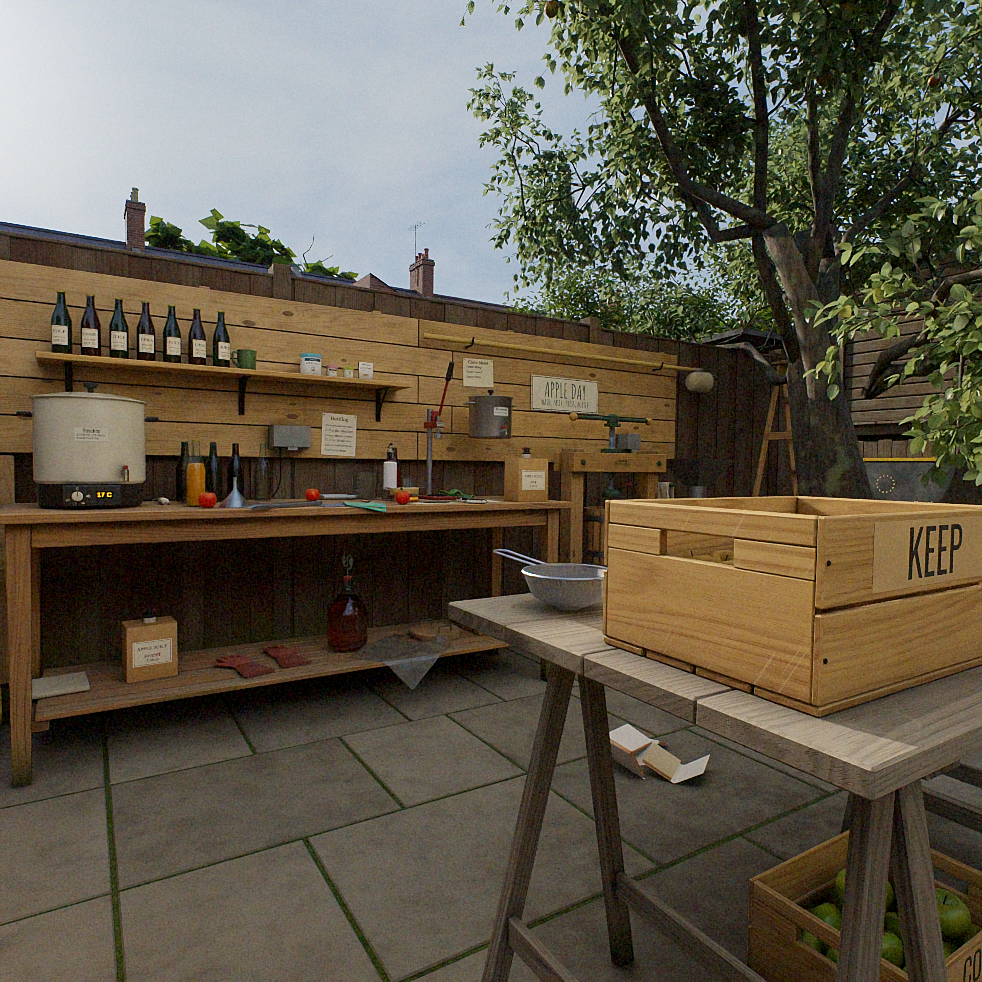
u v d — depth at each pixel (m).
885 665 0.708
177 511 2.209
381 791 2.055
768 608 0.692
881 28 3.310
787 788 2.112
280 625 3.122
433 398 3.448
